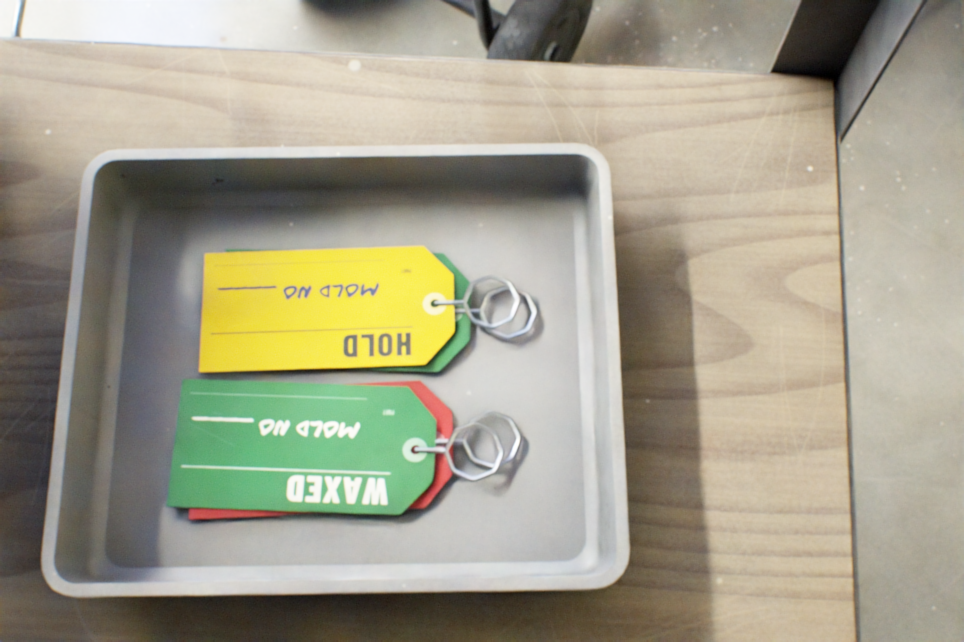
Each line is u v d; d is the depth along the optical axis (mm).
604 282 528
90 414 529
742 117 593
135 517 527
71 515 506
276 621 515
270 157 548
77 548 510
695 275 566
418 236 570
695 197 579
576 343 553
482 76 601
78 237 535
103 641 512
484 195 576
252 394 541
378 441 533
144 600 518
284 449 532
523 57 1369
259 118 593
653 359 552
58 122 593
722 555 523
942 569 1358
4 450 539
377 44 1582
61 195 580
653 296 562
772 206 577
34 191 581
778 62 595
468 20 1593
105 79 601
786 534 526
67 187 581
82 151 588
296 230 572
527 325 552
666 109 594
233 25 1592
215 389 542
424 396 542
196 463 531
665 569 521
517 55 1368
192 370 549
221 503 525
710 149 587
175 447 533
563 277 563
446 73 601
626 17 1594
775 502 531
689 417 543
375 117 593
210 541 524
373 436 534
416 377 548
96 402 536
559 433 539
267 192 574
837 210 577
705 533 526
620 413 508
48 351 554
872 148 1531
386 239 570
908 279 1472
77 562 509
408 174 563
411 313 552
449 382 547
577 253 567
